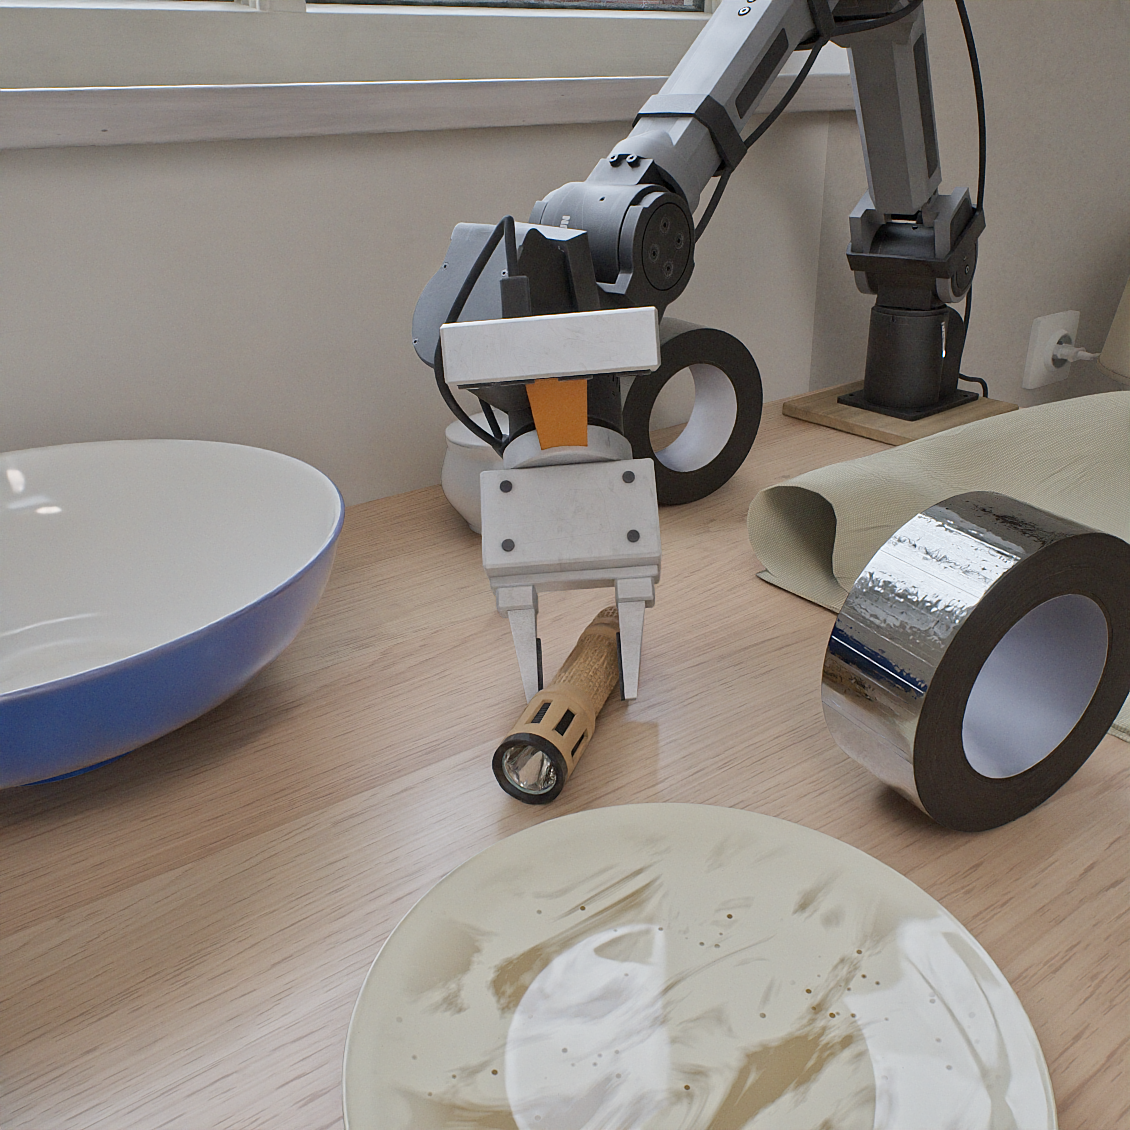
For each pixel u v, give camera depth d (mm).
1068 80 1071
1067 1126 281
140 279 620
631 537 467
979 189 768
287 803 421
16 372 598
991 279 1111
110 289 612
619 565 476
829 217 937
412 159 692
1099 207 1183
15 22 638
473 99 676
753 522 603
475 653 530
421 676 511
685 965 329
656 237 495
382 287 711
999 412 856
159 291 628
